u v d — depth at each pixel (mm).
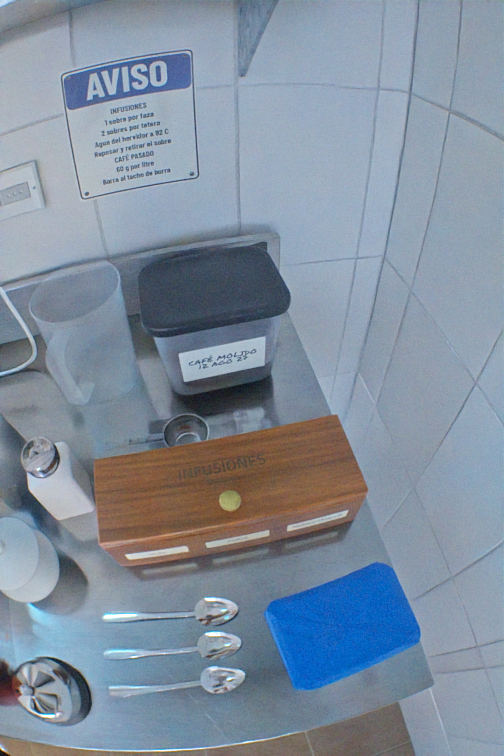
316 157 541
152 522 339
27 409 503
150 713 270
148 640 324
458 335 537
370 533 405
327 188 585
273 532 381
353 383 974
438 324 583
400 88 471
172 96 425
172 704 280
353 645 308
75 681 275
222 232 602
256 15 294
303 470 376
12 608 324
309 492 361
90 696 273
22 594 296
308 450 390
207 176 528
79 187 482
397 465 805
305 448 392
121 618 332
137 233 566
